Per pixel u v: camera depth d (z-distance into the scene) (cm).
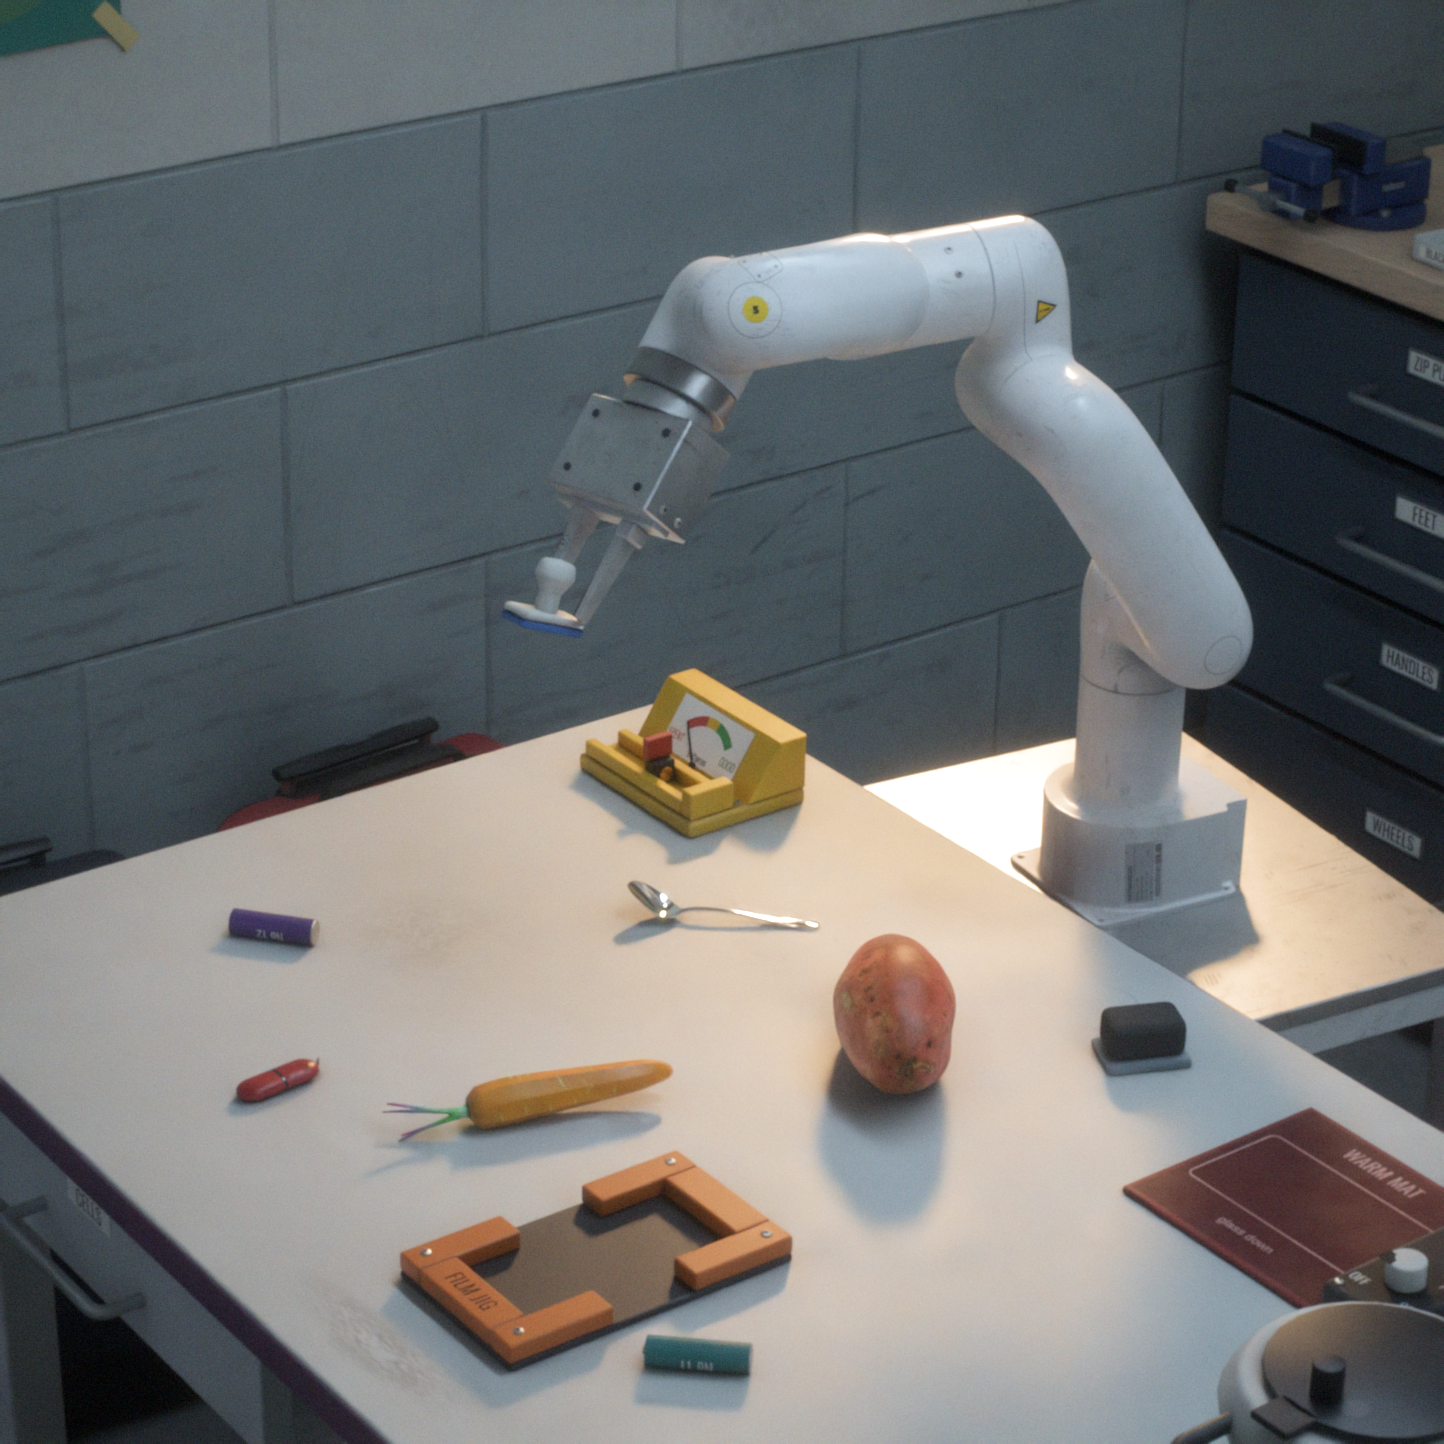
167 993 261.3
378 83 342.7
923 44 380.1
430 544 365.1
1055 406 256.4
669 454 249.7
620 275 367.4
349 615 362.2
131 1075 251.1
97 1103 247.8
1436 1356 174.8
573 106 356.8
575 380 368.6
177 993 261.3
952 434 401.8
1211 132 409.2
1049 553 417.1
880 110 379.8
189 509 346.8
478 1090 244.9
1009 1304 228.3
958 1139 245.6
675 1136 245.4
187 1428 351.7
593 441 254.2
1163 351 416.7
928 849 282.9
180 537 347.3
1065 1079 252.7
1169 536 260.7
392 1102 248.7
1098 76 396.2
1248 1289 230.0
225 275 340.1
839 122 377.1
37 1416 281.1
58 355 332.6
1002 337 262.5
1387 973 275.5
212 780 359.3
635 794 288.4
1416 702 400.7
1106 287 407.9
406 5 341.4
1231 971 275.5
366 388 354.0
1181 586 262.6
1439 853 403.3
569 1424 216.5
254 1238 233.6
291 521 354.2
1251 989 273.1
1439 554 392.4
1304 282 399.2
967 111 386.9
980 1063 254.5
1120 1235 235.4
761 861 280.7
